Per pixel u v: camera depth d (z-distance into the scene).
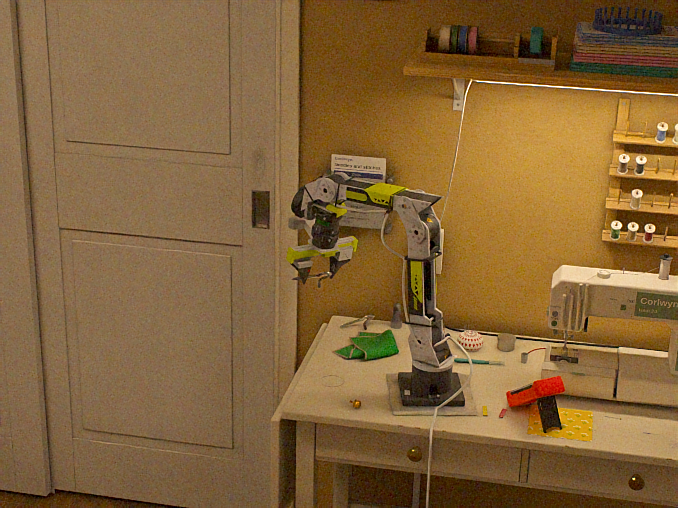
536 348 3.043
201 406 3.493
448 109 2.965
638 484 2.583
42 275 3.445
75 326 3.491
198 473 3.576
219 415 3.491
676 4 2.767
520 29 2.860
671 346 2.768
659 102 2.854
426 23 2.901
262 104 3.126
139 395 3.523
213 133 3.185
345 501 3.321
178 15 3.090
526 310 3.110
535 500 3.301
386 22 2.921
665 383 2.720
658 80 2.598
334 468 3.291
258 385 3.426
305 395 2.775
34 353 3.492
